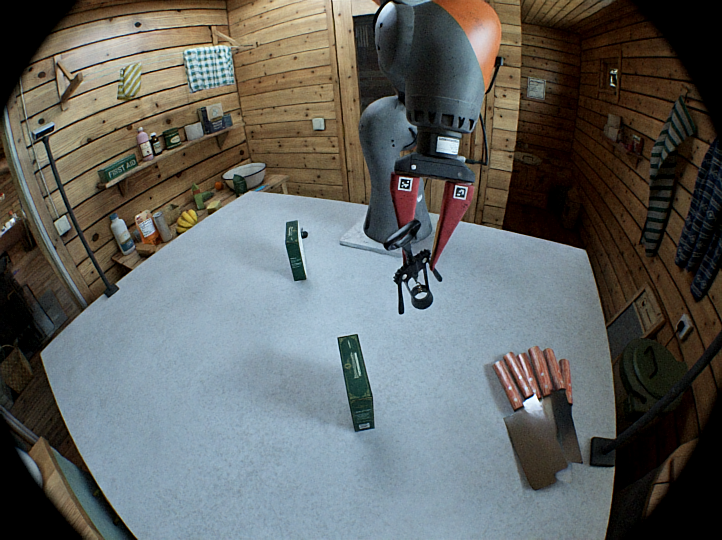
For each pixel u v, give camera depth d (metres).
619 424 0.661
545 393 0.459
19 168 0.652
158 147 1.348
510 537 0.280
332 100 1.664
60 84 0.703
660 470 0.261
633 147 1.251
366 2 1.199
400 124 0.731
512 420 0.449
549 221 2.655
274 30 1.474
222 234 1.124
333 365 0.607
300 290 0.813
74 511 0.236
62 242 0.976
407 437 0.464
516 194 2.929
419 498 0.369
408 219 0.410
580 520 0.259
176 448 0.438
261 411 0.520
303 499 0.379
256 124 2.000
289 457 0.443
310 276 0.861
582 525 0.250
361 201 2.038
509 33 1.028
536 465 0.360
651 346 0.642
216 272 0.912
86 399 0.495
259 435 0.478
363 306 0.746
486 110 1.336
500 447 0.419
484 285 0.771
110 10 0.740
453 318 0.687
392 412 0.509
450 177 0.367
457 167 0.360
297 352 0.640
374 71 3.262
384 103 0.728
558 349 0.566
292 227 0.839
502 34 1.048
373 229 0.949
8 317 1.263
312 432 0.484
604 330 0.579
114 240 1.295
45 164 0.793
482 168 1.540
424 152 0.359
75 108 0.850
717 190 0.445
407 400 0.526
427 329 0.668
